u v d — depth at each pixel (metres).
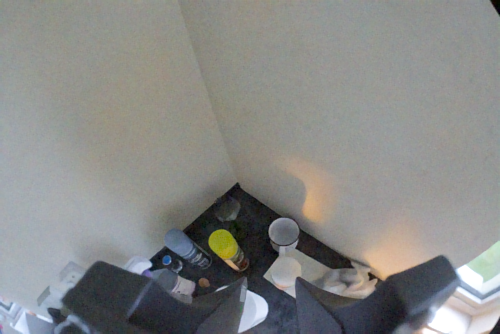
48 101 0.184
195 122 0.465
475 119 0.070
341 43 0.159
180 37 0.327
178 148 0.462
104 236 0.380
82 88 0.232
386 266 0.323
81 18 0.156
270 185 0.523
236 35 0.257
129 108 0.326
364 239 0.341
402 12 0.081
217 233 0.386
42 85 0.160
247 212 0.637
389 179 0.218
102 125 0.295
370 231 0.311
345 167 0.277
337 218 0.377
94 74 0.238
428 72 0.100
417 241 0.215
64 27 0.139
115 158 0.345
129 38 0.253
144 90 0.332
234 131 0.477
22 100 0.133
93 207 0.336
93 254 0.363
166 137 0.423
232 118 0.443
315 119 0.266
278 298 0.417
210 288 0.468
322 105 0.240
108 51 0.236
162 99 0.373
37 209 0.214
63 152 0.245
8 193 0.140
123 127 0.333
